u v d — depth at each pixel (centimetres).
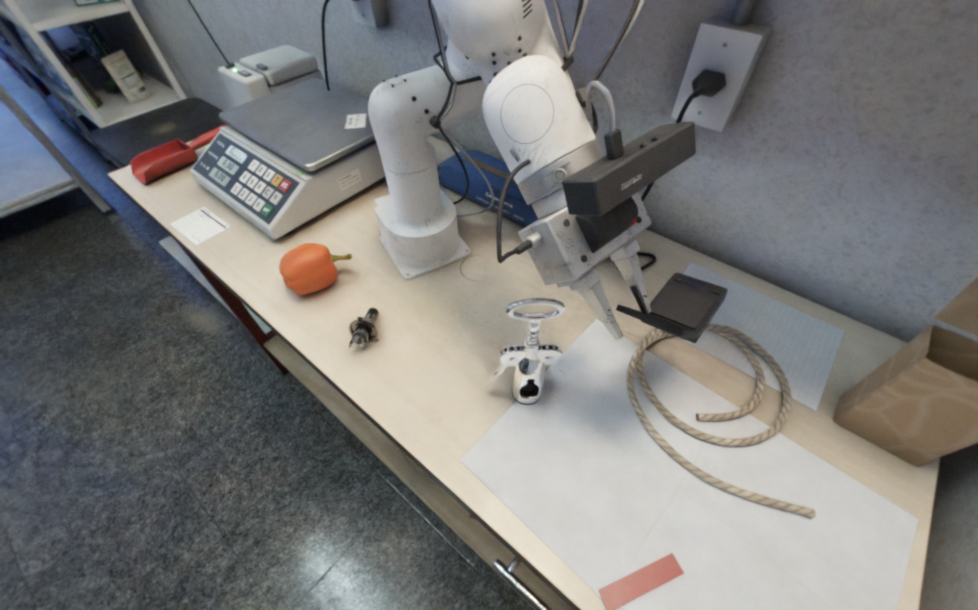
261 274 70.5
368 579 113.7
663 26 57.2
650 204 75.5
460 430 52.0
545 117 31.7
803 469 48.3
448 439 51.3
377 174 84.5
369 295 67.1
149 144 141.3
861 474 47.9
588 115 33.6
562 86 31.7
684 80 56.4
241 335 168.4
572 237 33.7
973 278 52.1
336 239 76.1
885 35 44.5
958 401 40.9
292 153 73.9
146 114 157.4
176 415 146.0
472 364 58.3
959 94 43.7
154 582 113.9
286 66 94.8
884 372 47.2
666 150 30.0
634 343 60.1
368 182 83.7
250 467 133.9
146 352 163.7
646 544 43.6
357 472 132.4
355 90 113.1
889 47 44.8
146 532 122.0
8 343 167.5
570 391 55.3
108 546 119.8
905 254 55.2
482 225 78.2
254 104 87.0
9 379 156.5
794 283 67.2
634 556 42.9
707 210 69.2
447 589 111.9
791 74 51.5
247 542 119.9
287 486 129.9
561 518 45.3
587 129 33.2
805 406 53.5
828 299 65.2
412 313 64.5
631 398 53.6
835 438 50.7
